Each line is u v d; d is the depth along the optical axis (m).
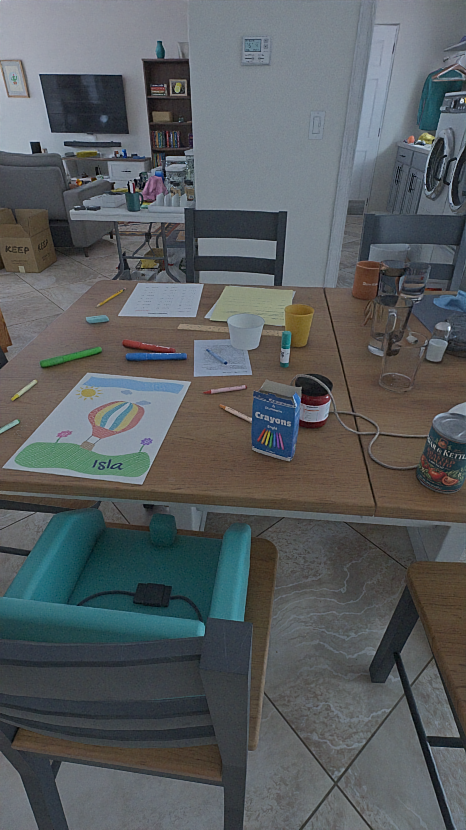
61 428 0.753
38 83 6.362
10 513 1.582
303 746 1.007
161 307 1.227
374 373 0.922
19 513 1.583
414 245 4.145
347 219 6.026
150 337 1.064
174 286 1.376
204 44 1.989
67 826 0.862
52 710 0.398
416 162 4.783
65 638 0.496
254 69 2.024
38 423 0.767
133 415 0.786
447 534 1.209
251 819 0.905
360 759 0.989
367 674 1.136
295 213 2.363
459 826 0.900
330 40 1.943
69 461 0.682
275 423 0.654
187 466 0.675
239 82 2.057
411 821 0.905
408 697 0.930
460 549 1.239
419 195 4.626
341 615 1.268
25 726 0.491
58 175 3.977
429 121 5.324
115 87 6.225
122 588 0.723
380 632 1.227
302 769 0.973
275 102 2.088
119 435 0.737
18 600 0.493
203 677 0.288
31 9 5.899
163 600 0.694
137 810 0.916
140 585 0.713
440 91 5.150
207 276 2.608
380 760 0.988
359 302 1.269
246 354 0.990
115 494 0.645
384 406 0.818
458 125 3.295
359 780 0.958
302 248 2.466
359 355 0.990
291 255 2.494
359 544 1.476
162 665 0.286
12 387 0.866
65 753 0.624
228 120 2.146
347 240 5.030
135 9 5.800
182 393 0.849
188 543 0.804
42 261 3.980
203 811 0.915
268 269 1.644
